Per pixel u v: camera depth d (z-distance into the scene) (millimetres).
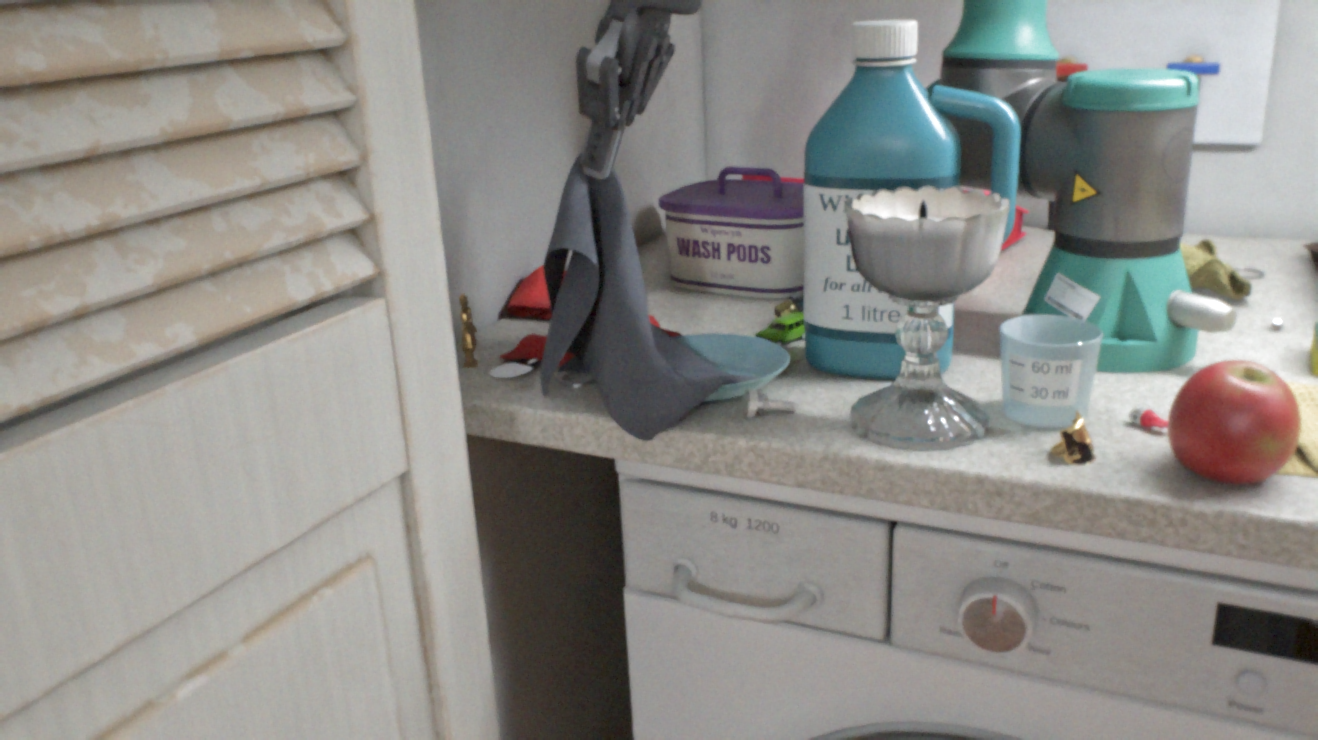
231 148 546
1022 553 739
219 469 545
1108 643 733
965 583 764
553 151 1069
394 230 636
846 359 823
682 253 1058
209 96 526
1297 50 1091
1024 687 775
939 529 768
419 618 714
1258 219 1155
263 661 589
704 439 745
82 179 478
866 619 808
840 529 793
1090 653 741
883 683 825
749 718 891
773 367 826
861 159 769
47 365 469
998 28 856
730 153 1383
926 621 787
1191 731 733
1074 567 726
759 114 1350
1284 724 700
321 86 585
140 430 502
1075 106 795
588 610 1241
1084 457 673
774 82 1329
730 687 889
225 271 557
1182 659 715
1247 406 614
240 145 552
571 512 1180
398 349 651
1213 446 623
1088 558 724
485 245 983
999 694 786
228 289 553
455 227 940
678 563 860
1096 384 794
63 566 476
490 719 786
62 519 473
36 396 459
